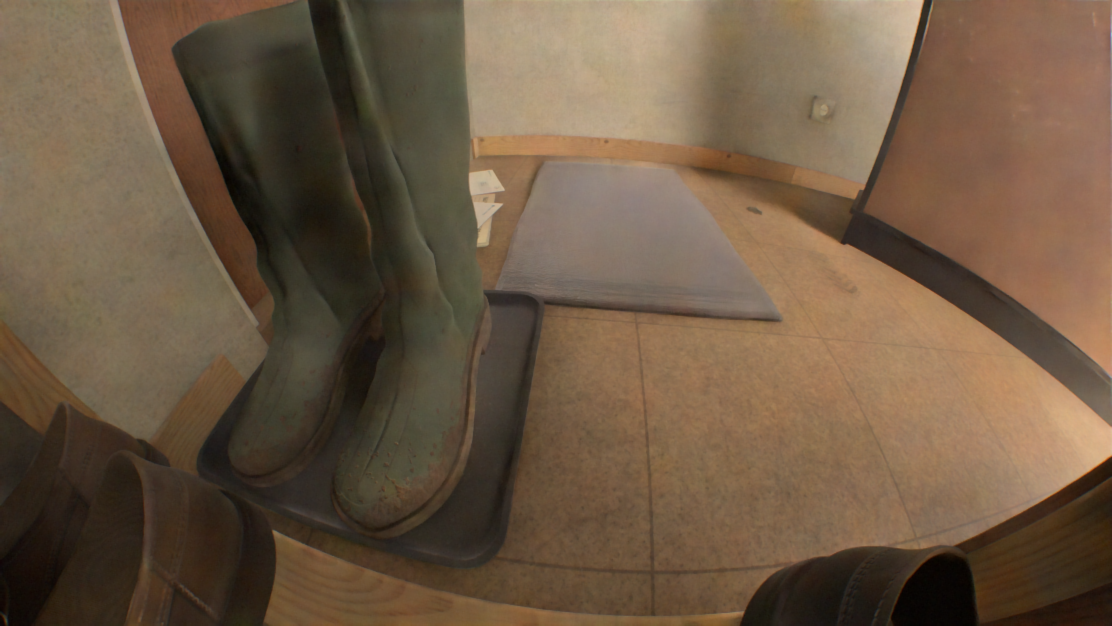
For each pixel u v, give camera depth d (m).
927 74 0.337
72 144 0.100
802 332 0.419
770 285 0.508
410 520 0.224
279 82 0.189
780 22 0.674
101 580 0.056
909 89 0.382
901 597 0.072
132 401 0.183
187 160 0.292
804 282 0.519
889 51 0.608
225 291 0.297
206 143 0.315
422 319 0.264
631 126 1.006
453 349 0.296
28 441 0.081
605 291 0.475
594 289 0.479
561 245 0.582
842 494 0.243
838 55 0.684
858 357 0.378
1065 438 0.196
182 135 0.273
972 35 0.226
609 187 0.828
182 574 0.069
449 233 0.264
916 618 0.062
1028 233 0.287
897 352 0.382
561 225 0.644
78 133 0.102
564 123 1.029
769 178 1.024
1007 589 0.053
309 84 0.219
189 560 0.074
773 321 0.438
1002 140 0.272
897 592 0.051
